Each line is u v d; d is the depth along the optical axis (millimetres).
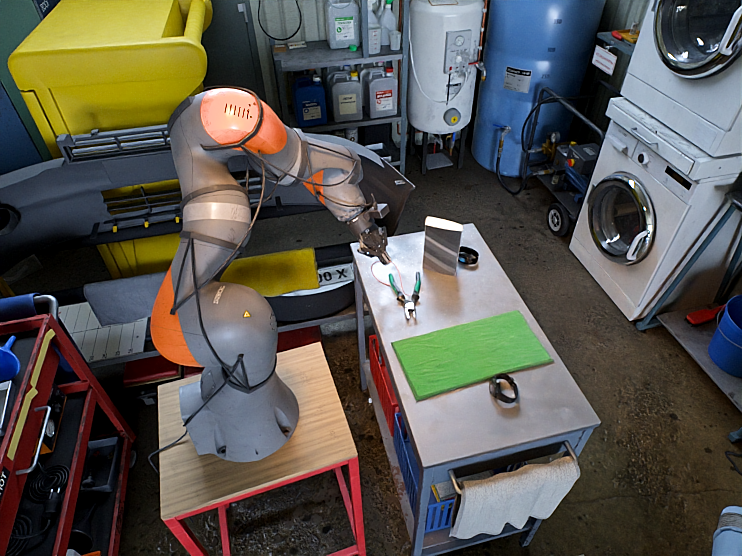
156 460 2012
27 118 2646
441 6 2819
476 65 3086
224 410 1078
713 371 2149
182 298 937
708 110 1839
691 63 1829
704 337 2287
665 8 1906
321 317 2144
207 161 1018
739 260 2364
